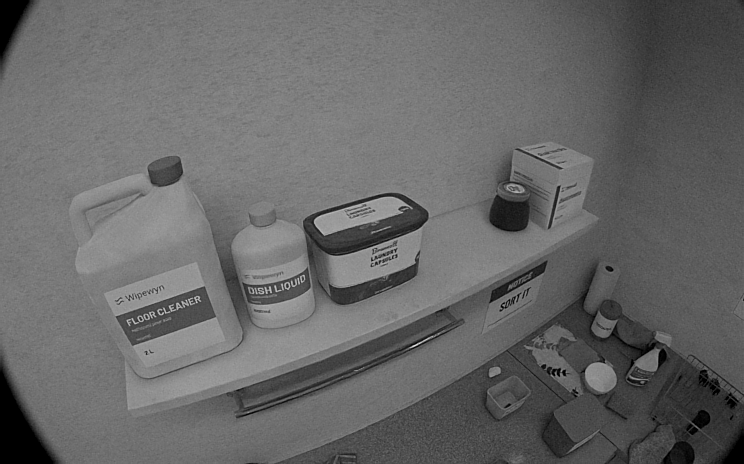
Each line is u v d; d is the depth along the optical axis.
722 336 0.976
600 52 0.894
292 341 0.490
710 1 0.741
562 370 1.217
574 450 0.911
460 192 0.815
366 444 0.997
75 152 0.376
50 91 0.318
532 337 1.383
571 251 1.298
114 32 0.343
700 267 1.068
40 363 0.425
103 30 0.332
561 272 1.328
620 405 1.015
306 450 0.963
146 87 0.405
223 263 0.586
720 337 0.985
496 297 1.110
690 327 1.127
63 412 0.480
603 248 1.512
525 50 0.735
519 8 0.675
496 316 1.171
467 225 0.767
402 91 0.627
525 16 0.693
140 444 0.631
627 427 0.940
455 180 0.790
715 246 0.995
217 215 0.546
